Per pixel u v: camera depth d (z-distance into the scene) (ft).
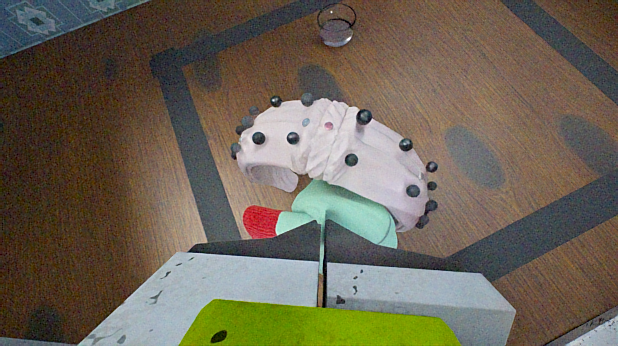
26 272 0.908
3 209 1.003
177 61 1.190
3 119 1.160
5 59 1.295
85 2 1.249
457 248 0.816
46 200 1.000
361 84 1.061
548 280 0.765
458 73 1.040
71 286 0.878
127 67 1.205
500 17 1.120
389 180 0.418
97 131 1.093
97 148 1.063
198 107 1.091
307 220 0.412
